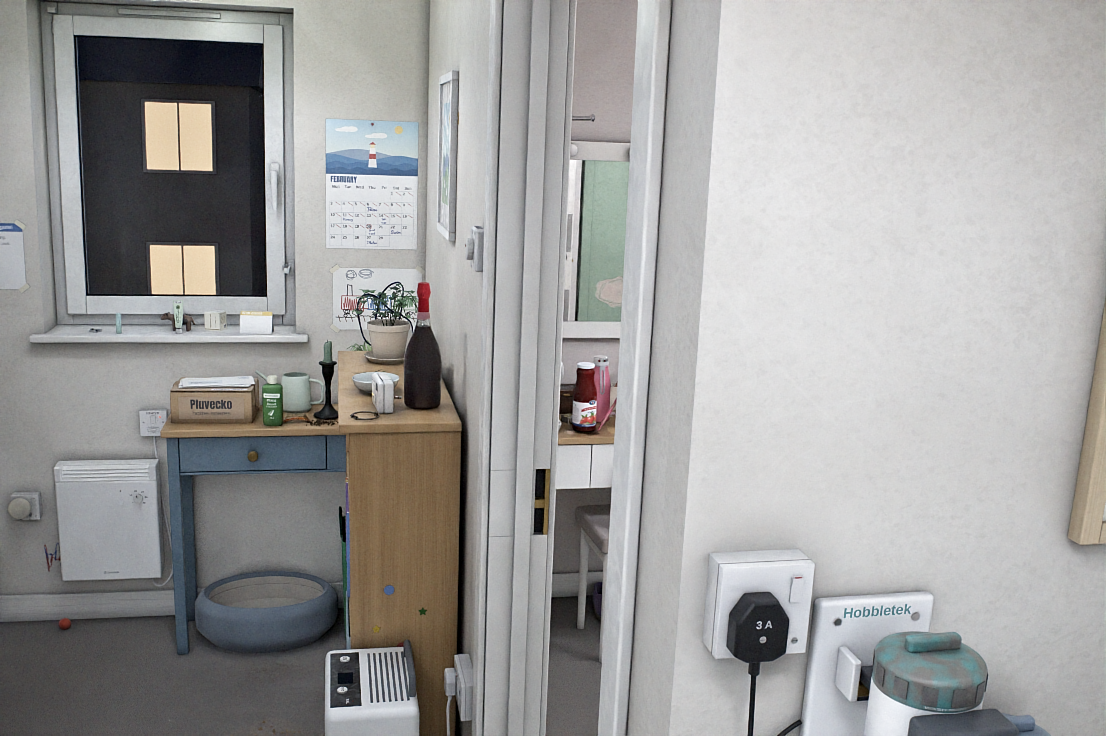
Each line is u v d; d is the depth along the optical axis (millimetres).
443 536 2452
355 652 2433
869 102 860
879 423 929
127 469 3393
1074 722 1057
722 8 817
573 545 3874
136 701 3051
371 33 3326
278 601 3630
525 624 2136
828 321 897
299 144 3357
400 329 2942
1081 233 929
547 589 2151
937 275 909
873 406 924
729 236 861
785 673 968
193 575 3538
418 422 2377
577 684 3273
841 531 946
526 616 2133
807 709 969
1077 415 972
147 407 3442
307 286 3463
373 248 3478
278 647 3375
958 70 870
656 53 941
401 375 2827
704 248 859
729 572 893
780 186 860
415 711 2210
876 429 930
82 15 3266
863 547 955
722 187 850
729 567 893
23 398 3353
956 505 966
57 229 3408
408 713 2204
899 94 864
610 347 3730
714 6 831
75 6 3270
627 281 1029
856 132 863
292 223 3562
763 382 897
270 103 3443
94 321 3498
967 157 889
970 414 947
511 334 2006
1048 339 947
